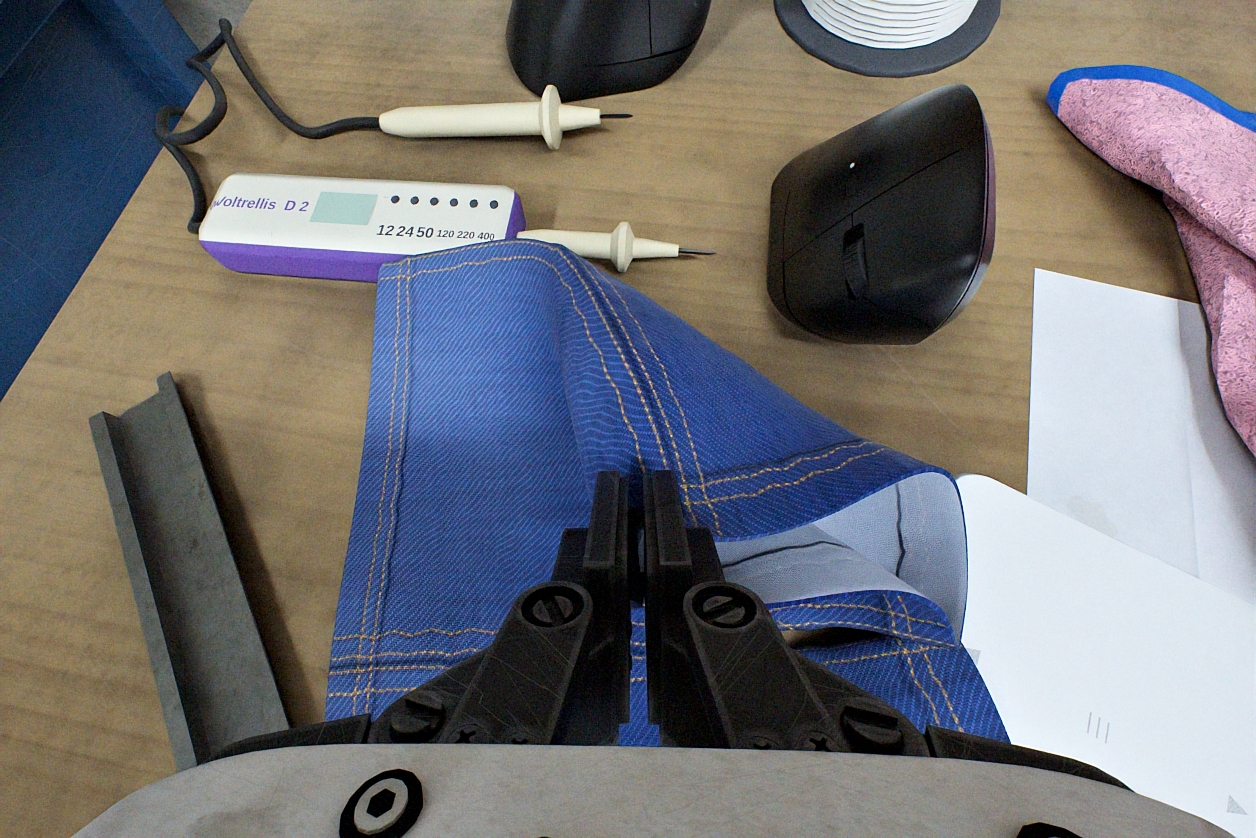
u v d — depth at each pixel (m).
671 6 0.257
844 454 0.146
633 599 0.113
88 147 0.439
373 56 0.305
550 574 0.186
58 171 0.421
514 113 0.254
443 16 0.315
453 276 0.208
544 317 0.198
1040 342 0.210
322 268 0.233
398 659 0.172
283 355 0.234
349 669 0.175
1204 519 0.182
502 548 0.191
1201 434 0.192
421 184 0.232
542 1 0.261
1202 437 0.192
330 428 0.219
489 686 0.061
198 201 0.264
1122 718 0.146
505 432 0.209
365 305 0.240
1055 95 0.247
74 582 0.202
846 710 0.061
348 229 0.224
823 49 0.275
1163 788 0.139
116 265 0.260
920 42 0.268
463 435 0.210
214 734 0.178
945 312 0.162
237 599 0.188
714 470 0.134
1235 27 0.265
